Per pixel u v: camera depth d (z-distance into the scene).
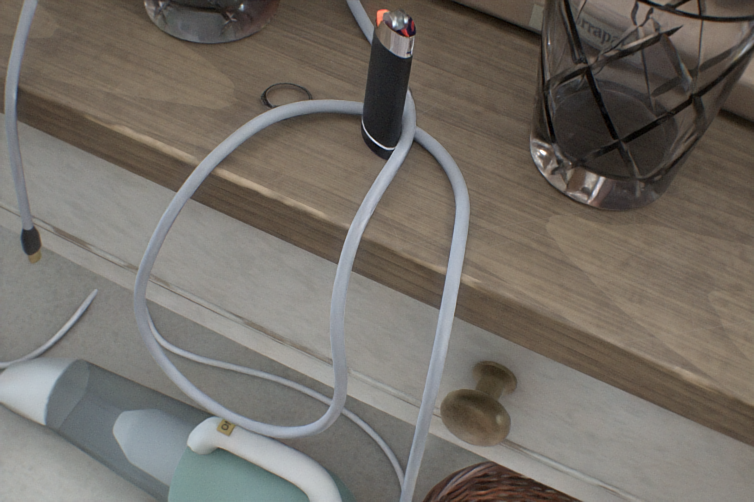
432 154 0.406
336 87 0.428
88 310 1.100
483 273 0.374
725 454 0.420
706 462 0.429
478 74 0.443
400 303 0.446
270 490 0.865
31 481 0.965
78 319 1.091
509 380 0.445
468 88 0.436
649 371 0.362
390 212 0.388
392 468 1.023
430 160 0.407
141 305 0.433
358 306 0.460
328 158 0.402
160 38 0.436
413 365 0.473
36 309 1.092
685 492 0.450
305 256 0.452
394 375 0.485
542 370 0.435
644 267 0.384
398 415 0.509
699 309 0.374
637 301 0.374
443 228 0.386
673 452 0.434
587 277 0.378
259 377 1.072
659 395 0.368
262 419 1.041
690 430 0.419
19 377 0.957
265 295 0.486
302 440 1.031
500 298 0.370
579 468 0.472
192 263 0.495
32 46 0.426
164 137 0.400
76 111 0.406
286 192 0.388
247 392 1.059
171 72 0.423
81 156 0.476
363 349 0.481
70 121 0.411
